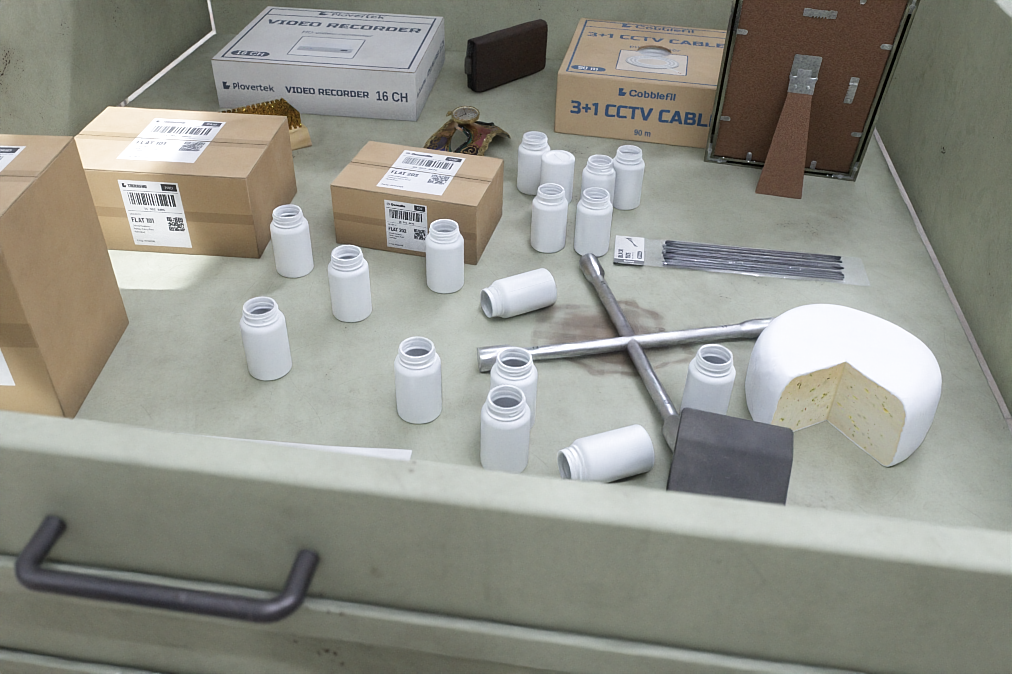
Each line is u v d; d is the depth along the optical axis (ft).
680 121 4.746
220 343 3.330
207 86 5.326
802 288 3.737
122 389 3.106
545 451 2.917
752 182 4.508
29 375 2.806
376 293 3.622
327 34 5.277
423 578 1.482
